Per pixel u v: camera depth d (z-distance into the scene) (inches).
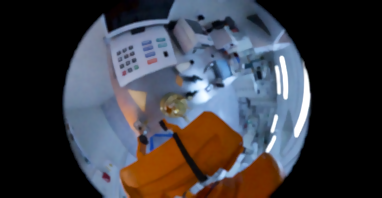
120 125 31.28
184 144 3.07
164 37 7.84
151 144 26.55
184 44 10.26
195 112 58.36
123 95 7.66
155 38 7.19
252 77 59.49
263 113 108.68
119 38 4.05
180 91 12.12
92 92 9.64
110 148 17.45
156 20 4.55
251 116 144.16
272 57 39.74
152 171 2.09
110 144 19.16
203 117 4.03
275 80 55.87
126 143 32.52
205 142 2.98
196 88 13.71
